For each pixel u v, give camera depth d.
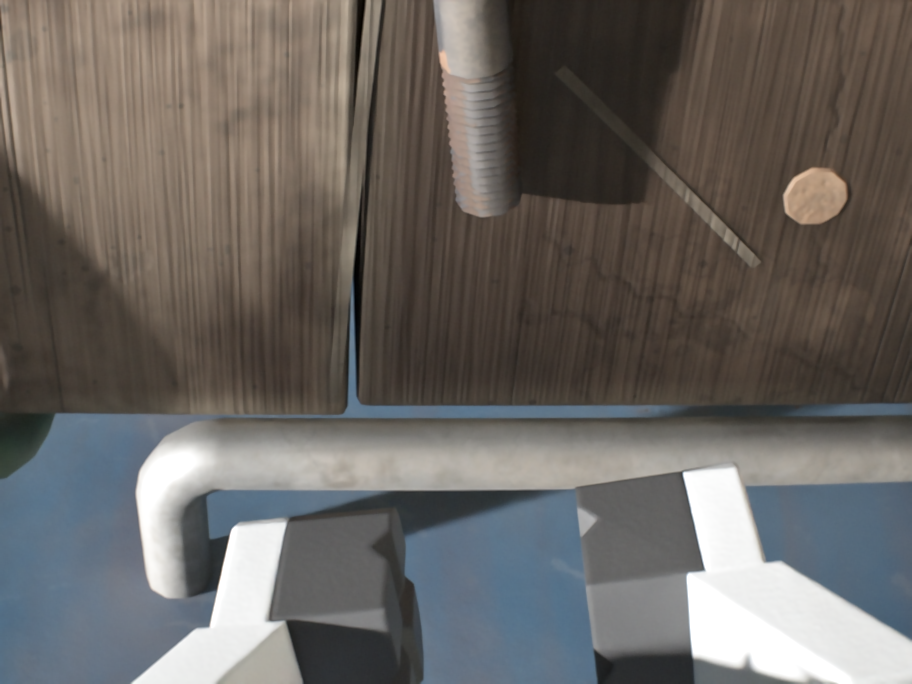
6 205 0.258
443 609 0.380
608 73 0.250
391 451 0.351
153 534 0.363
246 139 0.254
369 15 0.239
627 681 0.118
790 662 0.103
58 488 0.404
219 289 0.275
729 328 0.289
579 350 0.290
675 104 0.255
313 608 0.116
